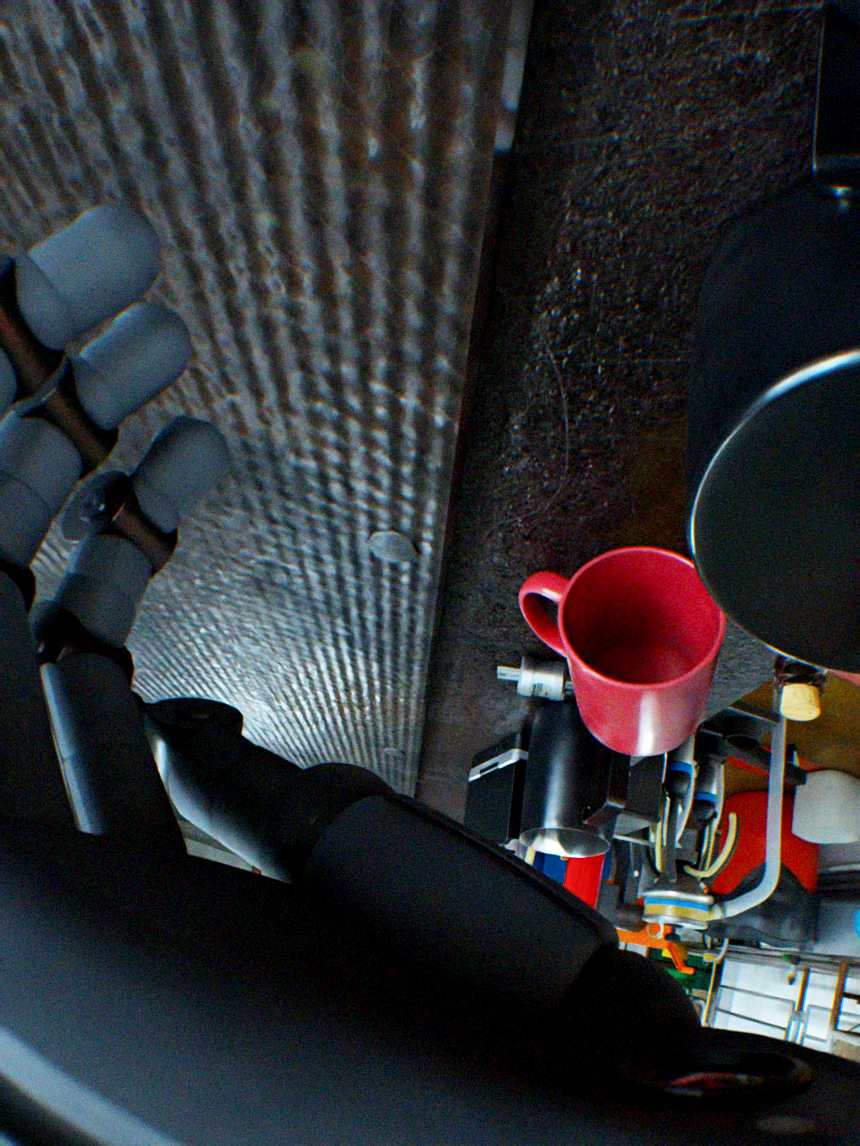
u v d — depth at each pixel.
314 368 0.163
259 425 0.196
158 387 0.054
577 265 0.117
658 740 0.307
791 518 0.086
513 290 0.132
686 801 1.366
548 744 0.473
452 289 0.123
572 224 0.104
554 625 0.342
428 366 0.156
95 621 0.065
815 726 1.800
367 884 0.053
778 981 5.220
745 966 5.880
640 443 0.187
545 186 0.093
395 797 0.062
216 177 0.089
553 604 0.329
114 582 0.065
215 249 0.113
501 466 0.221
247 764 0.069
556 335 0.146
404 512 0.245
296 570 0.314
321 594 0.339
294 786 0.064
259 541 0.287
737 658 0.328
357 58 0.058
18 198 0.086
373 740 0.653
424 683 0.457
